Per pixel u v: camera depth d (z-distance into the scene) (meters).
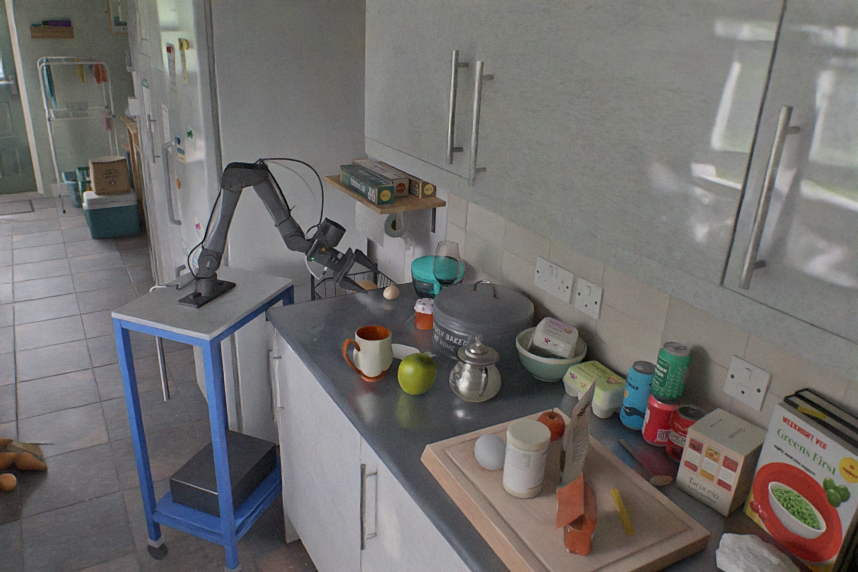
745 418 1.326
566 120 1.136
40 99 5.780
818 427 1.086
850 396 1.132
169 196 2.731
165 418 2.987
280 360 2.002
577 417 1.211
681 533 1.148
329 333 1.852
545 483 1.253
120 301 4.096
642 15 0.973
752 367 1.282
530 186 1.242
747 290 0.918
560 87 1.133
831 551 1.074
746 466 1.204
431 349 1.792
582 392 1.547
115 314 1.860
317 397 1.751
